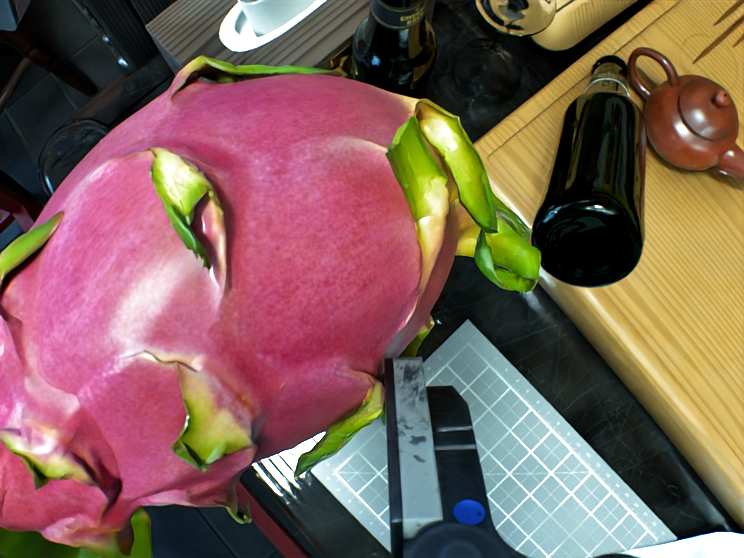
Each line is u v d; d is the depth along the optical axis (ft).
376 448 1.561
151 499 0.297
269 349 0.285
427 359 1.598
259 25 1.364
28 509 0.271
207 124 0.300
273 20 1.363
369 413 0.357
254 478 3.877
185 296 0.263
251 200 0.282
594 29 1.662
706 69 1.537
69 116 4.242
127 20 1.660
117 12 1.602
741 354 1.410
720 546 1.508
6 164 4.179
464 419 0.306
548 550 1.525
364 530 1.536
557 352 1.616
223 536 3.813
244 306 0.275
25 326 0.265
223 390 0.273
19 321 0.264
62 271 0.267
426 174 0.314
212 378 0.270
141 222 0.266
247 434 0.288
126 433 0.271
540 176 1.468
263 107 0.312
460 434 0.296
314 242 0.291
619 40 1.526
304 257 0.288
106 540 0.291
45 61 3.597
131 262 0.262
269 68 0.362
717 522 1.548
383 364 0.354
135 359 0.257
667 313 1.422
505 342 1.618
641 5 1.788
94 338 0.258
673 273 1.439
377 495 1.542
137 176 0.274
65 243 0.272
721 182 1.483
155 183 0.257
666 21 1.557
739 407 1.389
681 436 1.465
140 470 0.283
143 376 0.260
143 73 1.721
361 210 0.305
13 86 3.478
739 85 1.533
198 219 0.265
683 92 1.331
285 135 0.303
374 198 0.311
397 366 0.326
